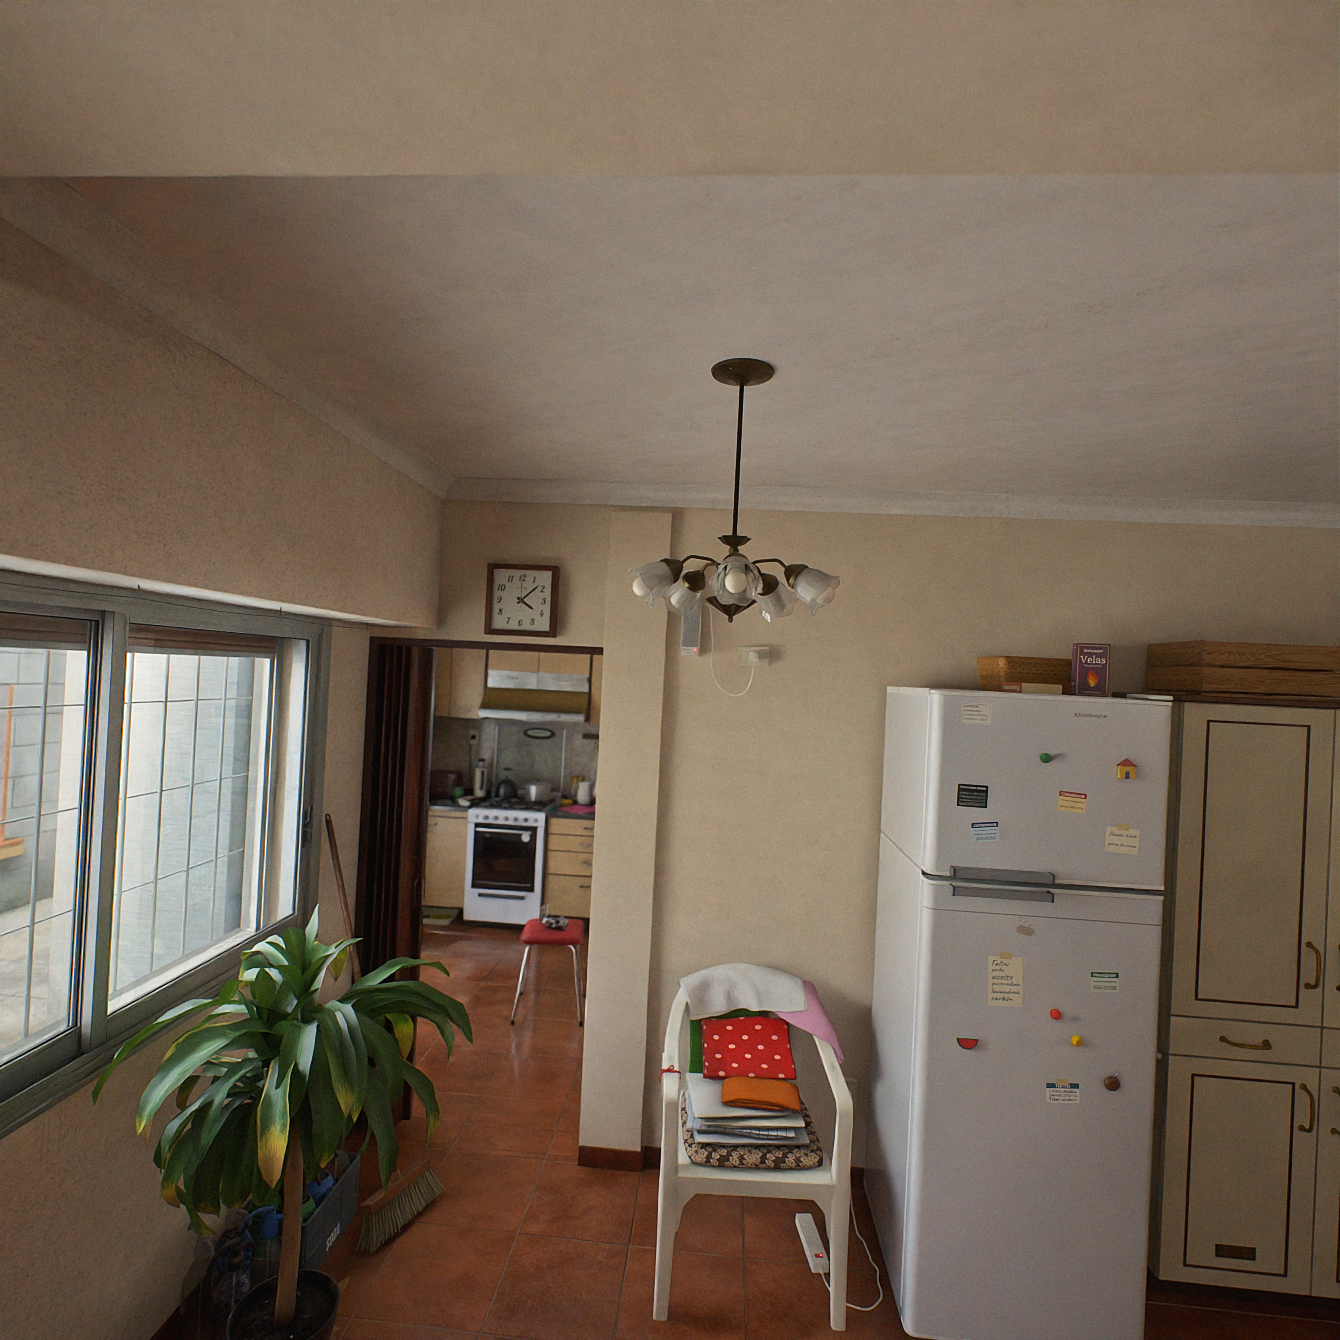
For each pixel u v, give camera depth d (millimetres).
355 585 2288
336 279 1420
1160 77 640
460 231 1243
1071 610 2767
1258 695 2374
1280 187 1040
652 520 2856
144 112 742
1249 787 2313
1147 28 594
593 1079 2848
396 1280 2271
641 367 1758
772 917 2838
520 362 1764
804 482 2699
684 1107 2488
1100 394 1782
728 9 596
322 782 2665
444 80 682
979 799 2109
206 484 1620
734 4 591
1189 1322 2262
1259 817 2310
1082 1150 2078
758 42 625
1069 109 680
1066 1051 2084
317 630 2600
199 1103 1674
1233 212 1098
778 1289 2309
